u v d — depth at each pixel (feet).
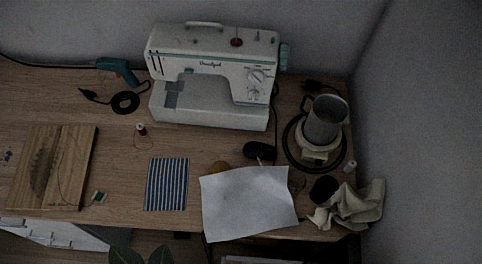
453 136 1.676
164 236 5.221
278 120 3.196
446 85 1.775
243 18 2.841
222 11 2.784
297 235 2.737
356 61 3.207
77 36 3.156
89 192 2.889
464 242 1.542
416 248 1.957
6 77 3.418
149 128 3.157
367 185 2.812
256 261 3.498
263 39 2.413
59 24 3.044
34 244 5.161
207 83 3.023
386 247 2.370
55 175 2.891
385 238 2.398
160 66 2.544
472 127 1.562
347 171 2.931
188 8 2.776
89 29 3.063
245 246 5.158
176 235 5.134
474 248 1.484
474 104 1.575
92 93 3.276
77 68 3.463
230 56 2.367
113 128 3.156
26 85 3.383
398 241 2.196
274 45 2.391
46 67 3.475
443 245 1.691
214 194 2.840
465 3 1.811
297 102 3.282
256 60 2.373
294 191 2.897
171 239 5.202
